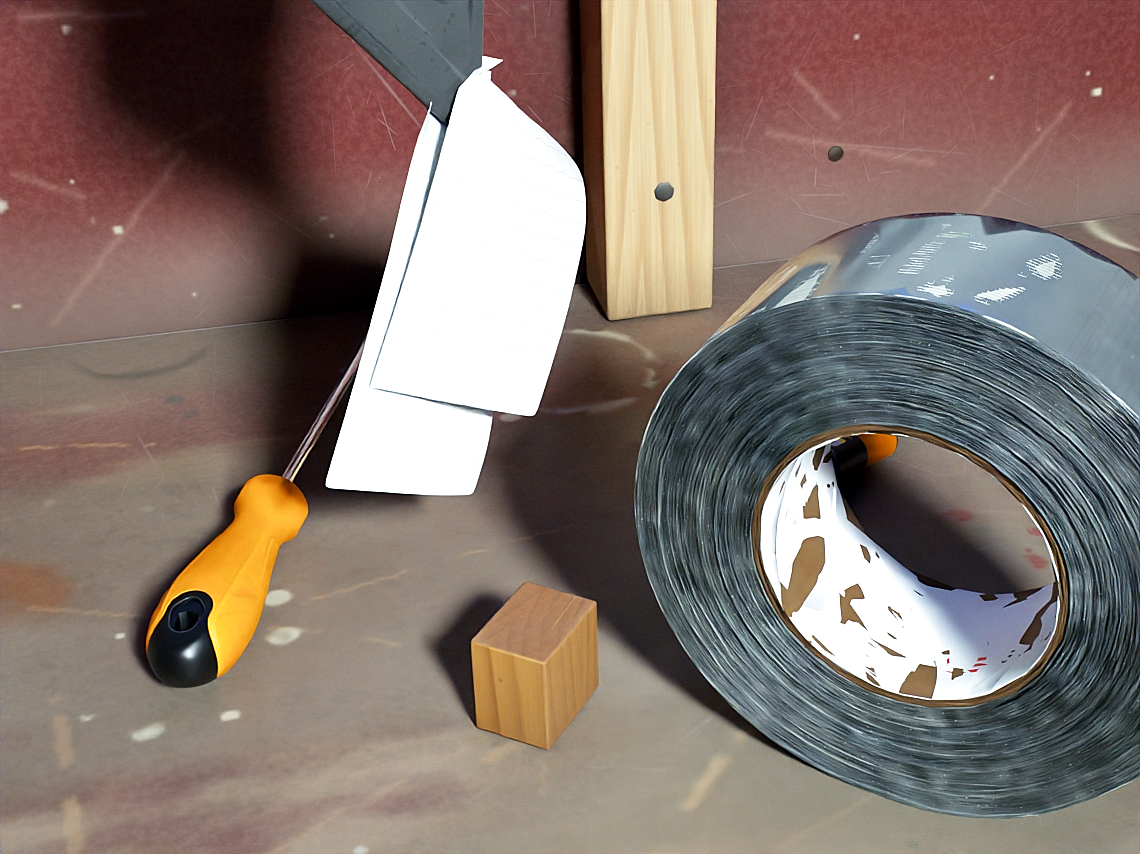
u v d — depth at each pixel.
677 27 0.671
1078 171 0.788
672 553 0.475
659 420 0.456
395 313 0.492
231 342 0.721
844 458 0.602
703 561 0.471
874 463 0.620
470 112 0.486
